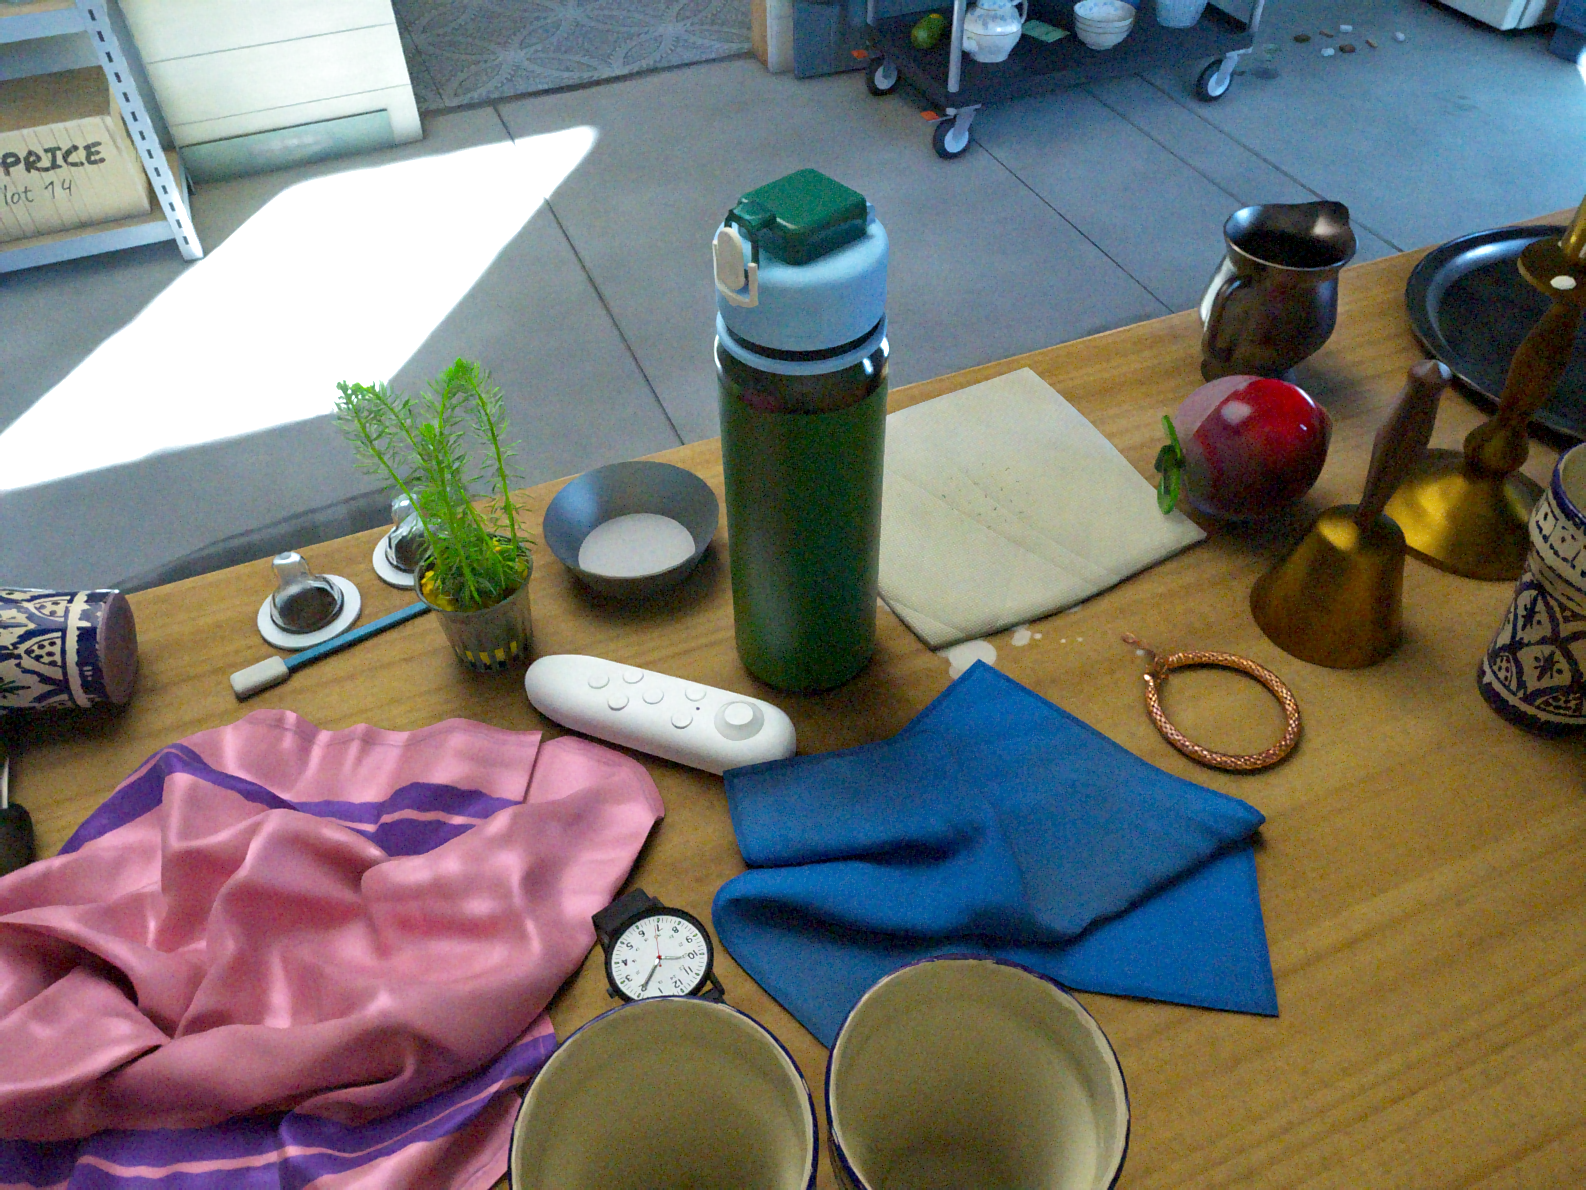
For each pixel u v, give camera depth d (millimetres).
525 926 464
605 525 646
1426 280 779
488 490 2049
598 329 2379
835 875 477
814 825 497
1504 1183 413
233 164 2823
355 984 433
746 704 528
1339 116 2964
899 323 2375
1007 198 2712
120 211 2500
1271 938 477
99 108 2396
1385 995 460
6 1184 396
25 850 511
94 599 545
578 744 547
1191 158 2827
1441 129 2907
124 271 2562
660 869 503
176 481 2080
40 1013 435
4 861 510
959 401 713
